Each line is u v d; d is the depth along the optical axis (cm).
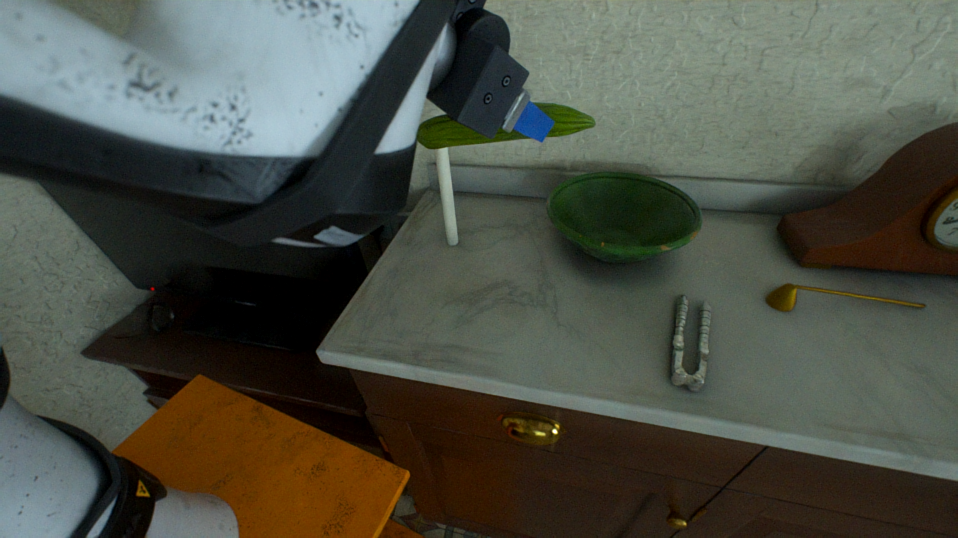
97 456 26.2
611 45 60.0
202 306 102.0
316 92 10.9
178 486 39.4
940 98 55.0
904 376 43.4
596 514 72.8
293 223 11.8
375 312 55.6
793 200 67.3
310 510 37.0
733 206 70.5
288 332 91.4
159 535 28.2
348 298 80.9
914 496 44.6
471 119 26.5
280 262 78.1
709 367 45.6
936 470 37.0
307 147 11.2
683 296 53.6
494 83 25.7
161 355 89.6
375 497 37.6
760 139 63.9
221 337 91.4
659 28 57.2
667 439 48.9
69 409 92.7
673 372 44.4
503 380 45.7
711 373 45.0
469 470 73.0
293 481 39.2
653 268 60.0
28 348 84.1
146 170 8.6
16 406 20.9
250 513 37.1
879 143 60.4
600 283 58.0
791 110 60.2
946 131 49.4
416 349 50.0
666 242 58.1
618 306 54.1
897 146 60.1
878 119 58.3
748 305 53.0
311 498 37.8
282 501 37.8
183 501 32.4
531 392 44.8
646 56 59.9
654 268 60.0
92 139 7.6
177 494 32.7
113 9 75.3
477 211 76.0
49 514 21.4
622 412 43.1
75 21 7.4
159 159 8.7
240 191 10.3
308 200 11.1
